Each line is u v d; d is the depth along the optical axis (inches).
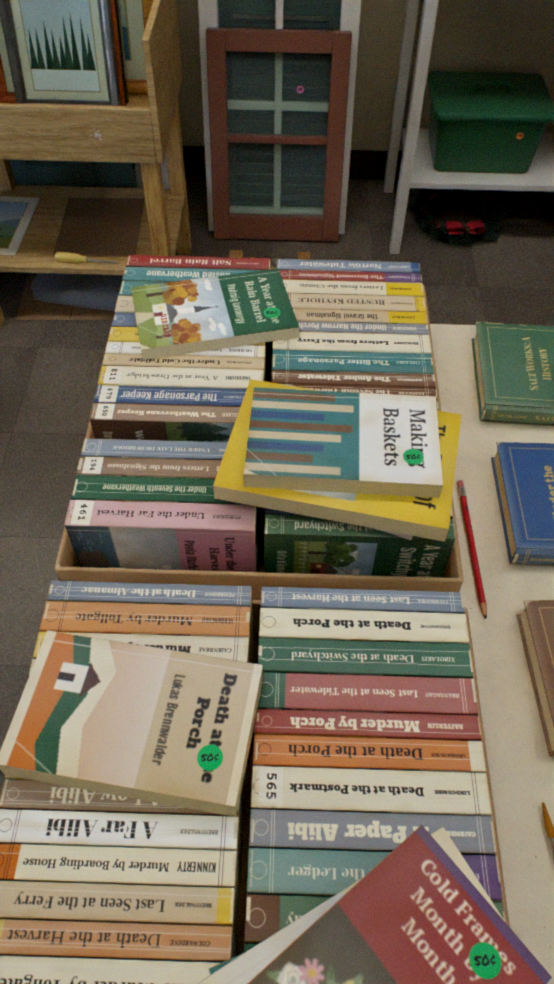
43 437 75.23
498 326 40.10
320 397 29.49
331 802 22.60
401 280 37.10
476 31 88.47
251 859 21.65
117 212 84.21
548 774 27.55
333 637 25.78
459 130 84.15
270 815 22.36
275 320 34.39
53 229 82.48
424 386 32.87
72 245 80.58
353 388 32.73
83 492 29.28
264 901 21.02
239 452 28.77
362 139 98.86
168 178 92.12
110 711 23.08
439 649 25.56
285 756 23.39
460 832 22.14
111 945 20.36
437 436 28.37
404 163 84.22
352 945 18.33
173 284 35.81
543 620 29.90
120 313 35.44
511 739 28.29
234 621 26.09
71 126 66.09
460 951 18.28
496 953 18.25
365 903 18.87
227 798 21.62
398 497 27.60
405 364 33.64
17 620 63.36
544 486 33.84
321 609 26.52
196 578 29.16
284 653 25.41
